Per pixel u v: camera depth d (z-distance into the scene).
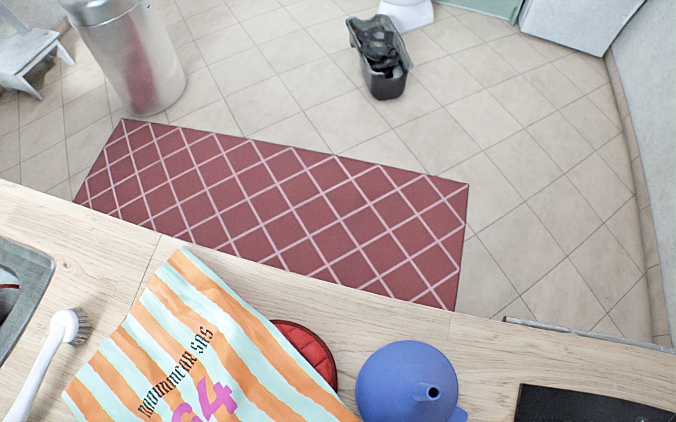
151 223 1.459
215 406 0.319
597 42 1.891
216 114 1.736
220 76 1.864
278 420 0.310
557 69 1.941
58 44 1.833
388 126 1.695
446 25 2.087
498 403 0.364
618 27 1.763
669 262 1.242
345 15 2.115
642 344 0.553
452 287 1.342
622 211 1.495
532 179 1.569
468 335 0.402
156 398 0.343
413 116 1.725
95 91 1.860
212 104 1.768
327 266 1.382
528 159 1.620
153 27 1.405
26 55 1.684
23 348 0.381
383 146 1.641
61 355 0.379
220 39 2.022
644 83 1.600
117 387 0.355
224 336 0.370
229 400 0.317
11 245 0.443
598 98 1.843
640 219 1.471
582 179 1.574
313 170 1.576
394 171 1.575
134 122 1.723
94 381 0.356
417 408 0.311
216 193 1.525
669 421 0.341
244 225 1.458
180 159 1.608
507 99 1.797
